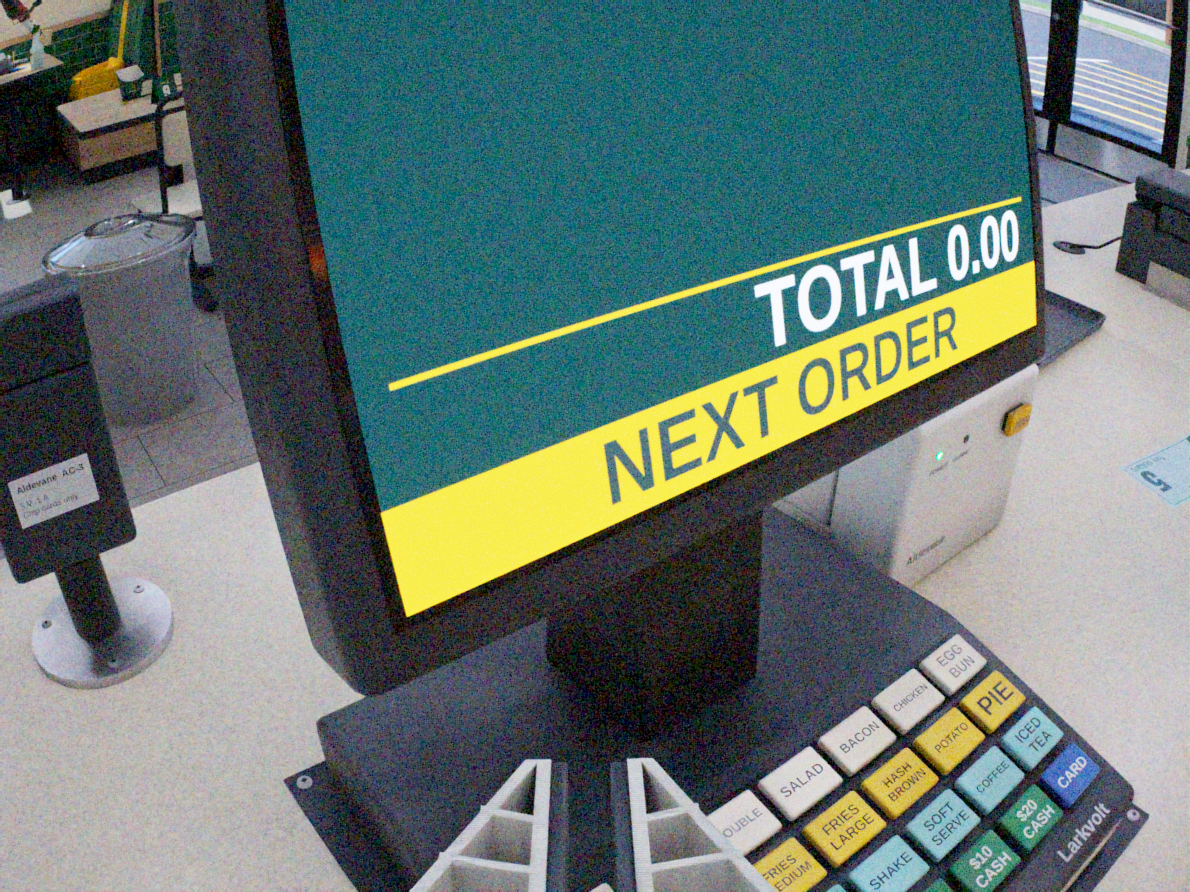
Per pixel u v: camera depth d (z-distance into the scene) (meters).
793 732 0.422
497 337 0.243
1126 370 0.883
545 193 0.242
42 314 0.428
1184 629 0.559
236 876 0.410
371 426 0.227
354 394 0.222
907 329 0.345
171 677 0.521
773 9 0.276
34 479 0.459
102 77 4.572
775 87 0.282
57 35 5.030
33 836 0.407
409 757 0.408
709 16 0.262
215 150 0.198
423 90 0.216
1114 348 0.926
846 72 0.300
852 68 0.302
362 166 0.211
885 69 0.312
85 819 0.424
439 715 0.431
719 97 0.270
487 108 0.227
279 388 0.214
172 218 2.469
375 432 0.227
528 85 0.232
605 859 0.364
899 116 0.321
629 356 0.269
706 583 0.405
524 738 0.420
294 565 0.248
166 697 0.507
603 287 0.259
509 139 0.233
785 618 0.489
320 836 0.433
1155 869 0.401
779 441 0.314
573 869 0.359
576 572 0.275
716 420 0.294
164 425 2.521
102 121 2.643
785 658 0.463
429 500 0.240
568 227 0.249
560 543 0.268
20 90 5.034
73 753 0.462
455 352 0.236
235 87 0.190
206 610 0.573
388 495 0.233
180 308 2.470
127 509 0.506
